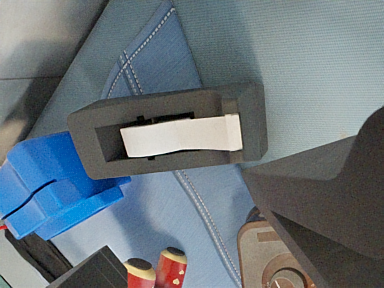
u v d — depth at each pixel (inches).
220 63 9.10
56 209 10.08
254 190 3.12
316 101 8.56
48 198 9.95
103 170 10.19
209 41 8.92
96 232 15.92
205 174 11.22
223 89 7.89
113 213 14.57
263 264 10.19
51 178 9.79
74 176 10.32
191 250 13.66
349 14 7.31
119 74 10.56
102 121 9.38
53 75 12.78
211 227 12.47
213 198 11.64
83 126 9.49
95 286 3.08
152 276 11.19
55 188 9.85
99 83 11.22
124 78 10.56
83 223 15.95
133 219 14.20
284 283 9.04
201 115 8.68
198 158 9.46
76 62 11.24
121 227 14.86
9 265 22.63
